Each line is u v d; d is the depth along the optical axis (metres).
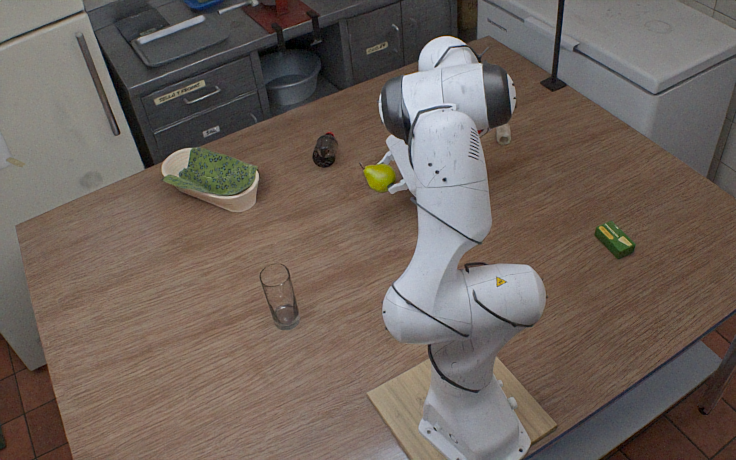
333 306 1.505
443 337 1.000
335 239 1.658
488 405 1.154
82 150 1.946
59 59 1.746
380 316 1.473
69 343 1.486
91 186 2.034
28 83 1.735
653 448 1.958
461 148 0.949
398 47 2.563
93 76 1.771
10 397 2.295
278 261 1.620
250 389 1.363
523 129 1.914
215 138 2.406
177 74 2.146
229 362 1.416
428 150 0.959
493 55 2.224
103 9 2.401
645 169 1.746
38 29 1.680
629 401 1.837
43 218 1.819
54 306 1.573
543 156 1.819
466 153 0.951
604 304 1.438
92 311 1.552
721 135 2.527
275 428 1.292
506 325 0.997
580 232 1.601
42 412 2.241
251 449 1.262
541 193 1.713
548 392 1.295
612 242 1.528
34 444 2.146
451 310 0.981
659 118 2.043
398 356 1.392
